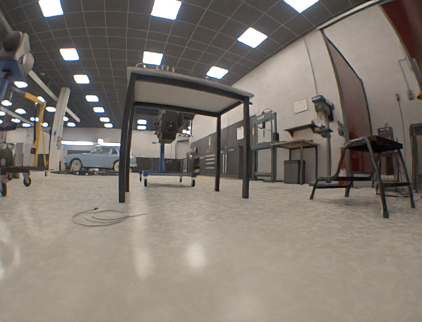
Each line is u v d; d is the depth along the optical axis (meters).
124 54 4.016
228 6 2.515
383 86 1.614
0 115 4.728
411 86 1.095
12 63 0.427
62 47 2.741
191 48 4.117
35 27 1.460
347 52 2.113
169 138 2.234
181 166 10.600
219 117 1.731
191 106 1.551
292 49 3.465
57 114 4.950
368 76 1.846
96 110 8.438
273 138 3.772
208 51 4.276
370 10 1.206
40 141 9.714
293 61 3.509
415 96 1.072
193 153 10.492
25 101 4.775
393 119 1.559
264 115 4.054
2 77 0.465
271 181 3.803
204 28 3.282
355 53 1.955
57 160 5.174
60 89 5.050
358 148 0.799
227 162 5.347
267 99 4.554
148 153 14.577
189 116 7.748
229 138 6.519
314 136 3.184
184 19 2.932
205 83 1.100
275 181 3.865
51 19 1.572
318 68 2.871
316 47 2.784
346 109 1.315
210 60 4.752
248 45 3.878
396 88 1.383
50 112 7.210
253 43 3.756
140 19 2.726
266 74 4.521
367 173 1.661
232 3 2.416
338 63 1.373
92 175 3.544
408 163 1.356
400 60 1.124
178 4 2.427
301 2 1.996
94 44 3.178
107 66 4.454
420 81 0.449
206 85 1.130
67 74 4.179
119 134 13.360
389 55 1.302
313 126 3.137
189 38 3.667
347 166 1.258
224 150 5.526
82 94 6.094
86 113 8.681
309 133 3.304
